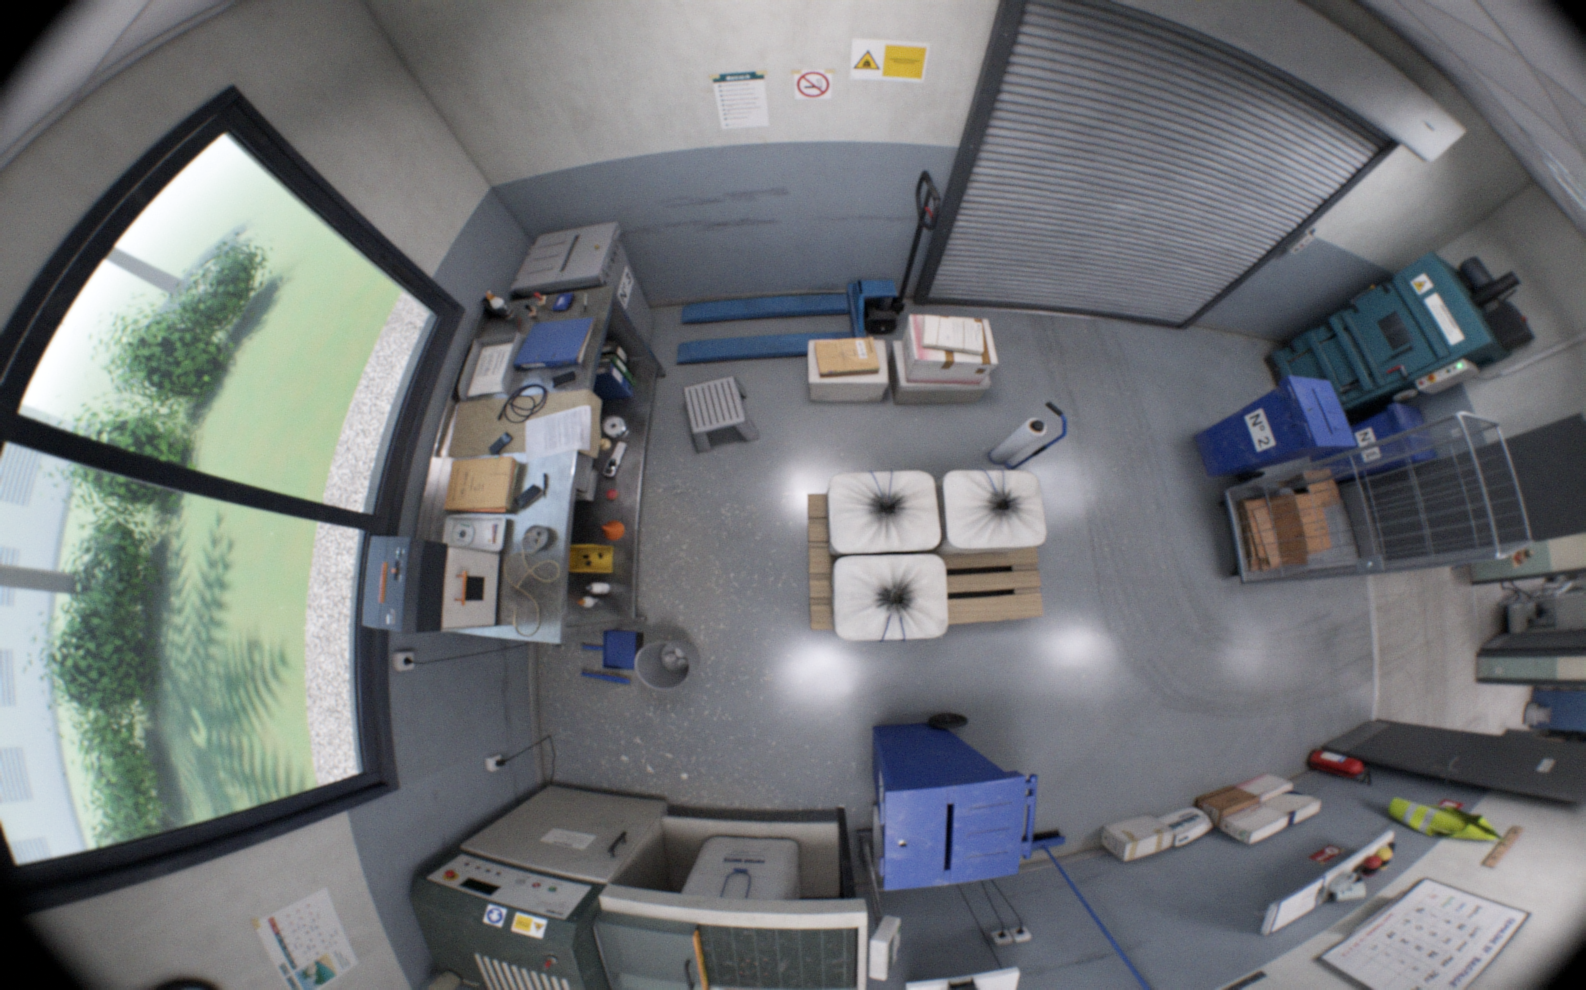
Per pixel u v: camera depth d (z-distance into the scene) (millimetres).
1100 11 736
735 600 2256
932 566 1780
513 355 1644
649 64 1100
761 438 2522
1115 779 1889
